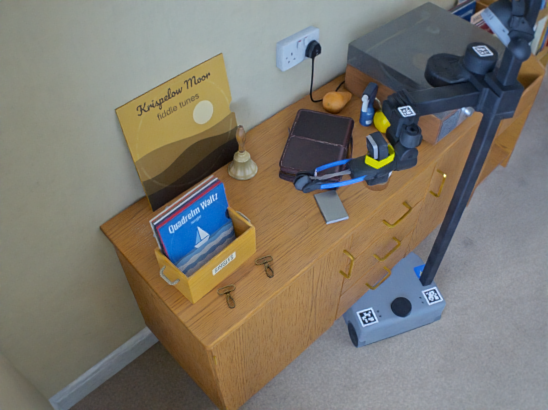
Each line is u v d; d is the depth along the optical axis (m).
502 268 2.096
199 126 1.333
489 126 1.265
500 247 2.164
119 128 1.190
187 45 1.188
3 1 0.796
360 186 1.413
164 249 1.142
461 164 1.750
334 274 1.445
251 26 1.300
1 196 1.044
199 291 1.169
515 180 2.414
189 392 1.769
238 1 1.215
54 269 1.298
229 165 1.448
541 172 2.452
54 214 1.192
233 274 1.236
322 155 1.419
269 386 1.788
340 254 1.383
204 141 1.368
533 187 2.387
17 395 1.118
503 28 0.913
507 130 2.330
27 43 0.886
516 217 2.269
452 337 1.902
